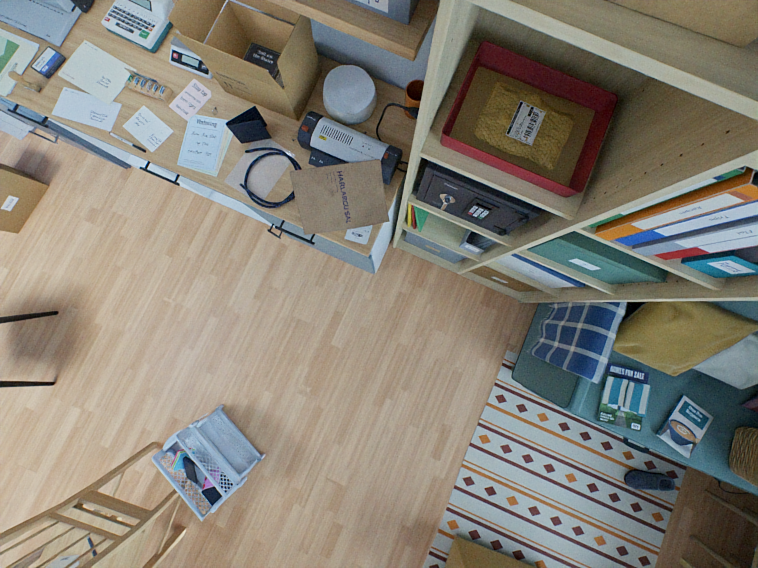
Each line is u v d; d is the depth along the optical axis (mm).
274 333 1781
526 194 709
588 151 704
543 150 695
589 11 336
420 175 1064
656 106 584
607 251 879
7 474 1676
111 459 1694
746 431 1301
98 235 1822
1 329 1756
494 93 714
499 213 883
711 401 1354
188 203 1853
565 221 745
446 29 375
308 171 875
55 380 1732
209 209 1851
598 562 1680
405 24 539
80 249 1812
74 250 1811
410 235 1599
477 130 698
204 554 1652
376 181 943
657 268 876
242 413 1732
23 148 1870
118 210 1840
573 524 1698
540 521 1696
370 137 949
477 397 1764
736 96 331
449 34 403
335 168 886
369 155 928
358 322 1797
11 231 1779
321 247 1519
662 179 486
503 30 696
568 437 1746
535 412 1757
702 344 1185
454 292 1826
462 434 1742
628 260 877
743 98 330
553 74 698
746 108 338
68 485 1676
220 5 878
